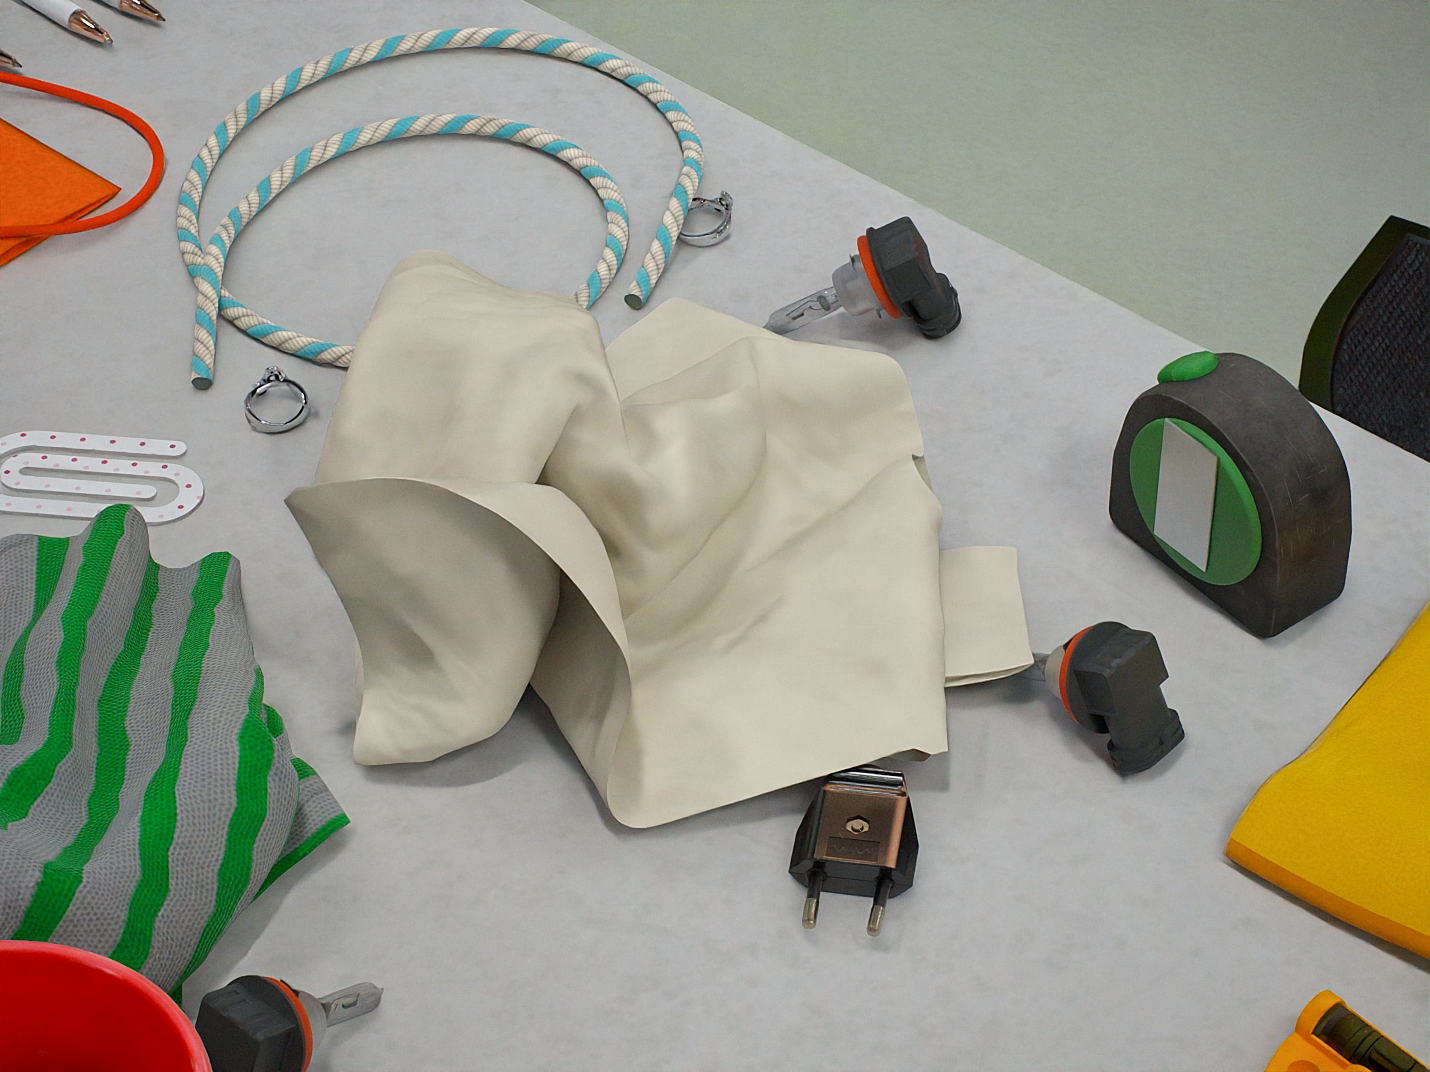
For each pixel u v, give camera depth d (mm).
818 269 1152
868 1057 908
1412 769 968
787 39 2610
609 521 992
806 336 1126
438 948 939
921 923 941
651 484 979
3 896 880
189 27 1265
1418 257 2390
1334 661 1011
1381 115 2522
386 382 1010
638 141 1207
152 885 905
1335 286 2373
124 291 1152
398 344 1008
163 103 1231
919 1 2643
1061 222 2437
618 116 1218
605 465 978
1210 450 990
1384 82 2552
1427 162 2479
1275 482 985
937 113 2536
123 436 1098
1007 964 930
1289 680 1006
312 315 1141
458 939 941
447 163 1200
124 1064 824
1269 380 1002
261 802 932
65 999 821
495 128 1204
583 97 1227
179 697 958
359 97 1231
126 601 1005
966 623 1011
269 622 1034
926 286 1108
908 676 976
